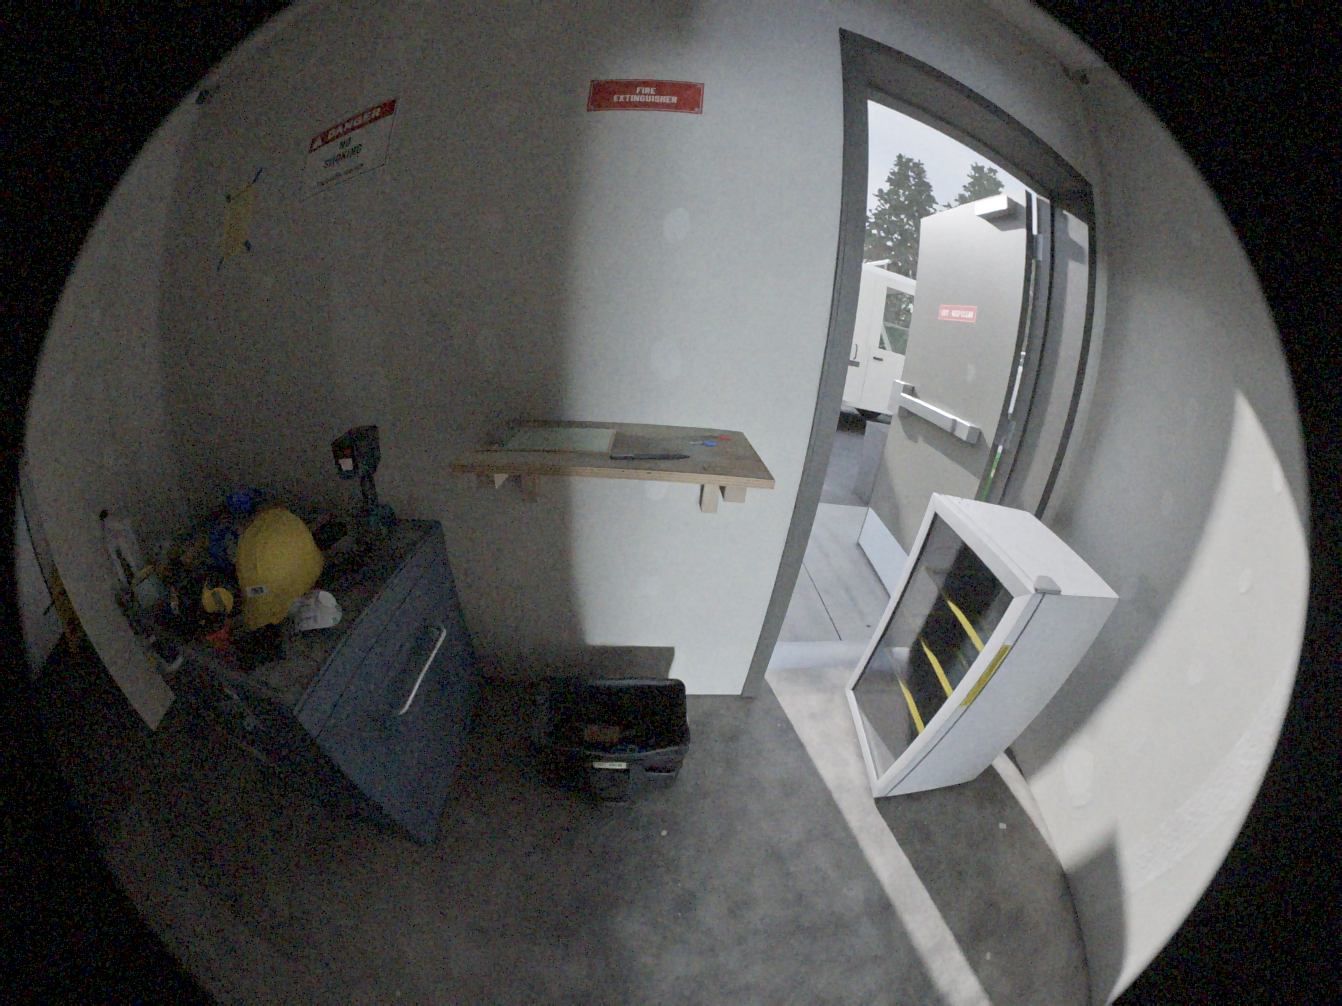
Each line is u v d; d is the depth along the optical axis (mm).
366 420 858
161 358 574
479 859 765
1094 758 612
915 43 278
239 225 454
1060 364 796
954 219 1130
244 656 403
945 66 303
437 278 697
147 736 457
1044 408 910
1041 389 910
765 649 1247
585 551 1067
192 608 435
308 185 475
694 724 1261
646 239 685
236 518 811
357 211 566
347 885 551
